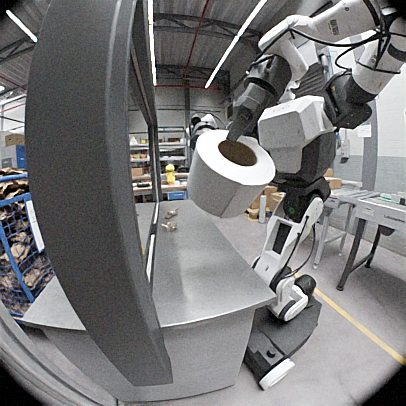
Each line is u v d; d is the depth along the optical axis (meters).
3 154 1.866
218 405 0.387
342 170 2.009
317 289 1.076
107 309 0.124
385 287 0.810
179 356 0.300
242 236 2.224
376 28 0.110
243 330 0.330
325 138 0.434
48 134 0.086
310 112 0.387
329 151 0.478
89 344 0.233
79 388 0.117
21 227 0.587
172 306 0.290
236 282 0.358
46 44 0.067
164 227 0.718
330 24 0.147
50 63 0.073
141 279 0.158
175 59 4.623
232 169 0.232
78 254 0.108
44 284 0.607
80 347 0.229
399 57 0.106
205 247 0.534
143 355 0.148
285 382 0.450
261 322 0.744
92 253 0.111
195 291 0.334
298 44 2.215
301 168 0.485
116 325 0.129
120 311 0.127
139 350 0.144
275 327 0.694
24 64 2.565
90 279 0.114
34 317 0.186
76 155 0.095
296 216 0.589
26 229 0.613
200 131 0.472
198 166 0.250
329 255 1.514
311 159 0.456
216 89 5.622
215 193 0.252
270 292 0.312
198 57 4.672
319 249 1.333
